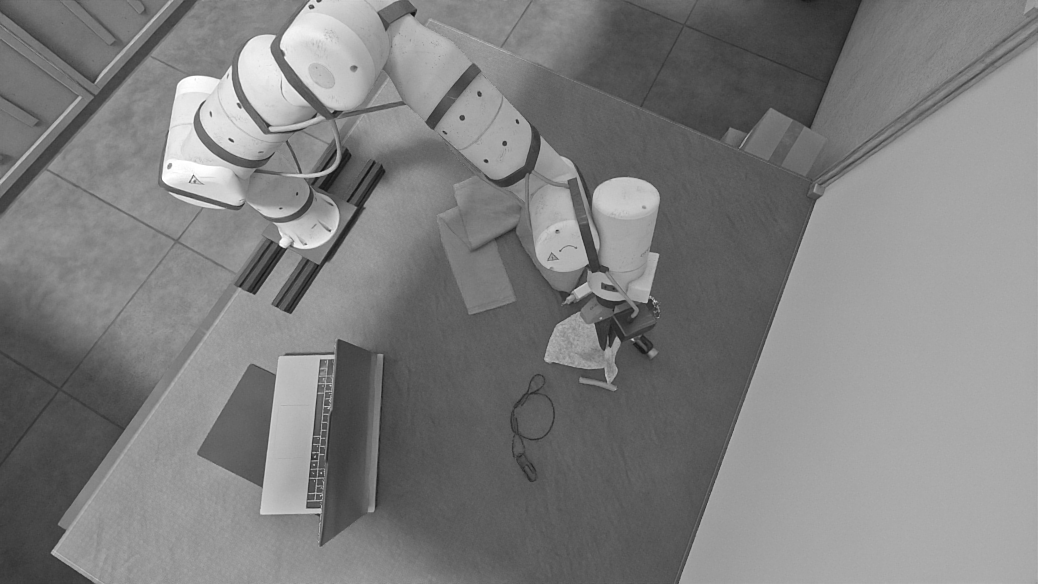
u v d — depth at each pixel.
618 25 2.221
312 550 0.939
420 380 1.035
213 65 2.144
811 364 0.847
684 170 1.187
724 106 2.095
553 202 0.643
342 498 0.796
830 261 0.957
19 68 1.772
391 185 1.171
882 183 0.909
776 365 0.965
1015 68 0.705
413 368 1.043
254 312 1.077
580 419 1.013
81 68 1.955
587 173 1.183
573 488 0.974
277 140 0.606
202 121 0.599
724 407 1.022
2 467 1.653
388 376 1.037
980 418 0.499
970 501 0.469
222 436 0.996
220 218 1.928
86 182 1.972
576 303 1.087
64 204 1.943
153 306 1.821
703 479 0.980
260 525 0.952
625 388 1.033
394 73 0.556
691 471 0.985
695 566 0.896
